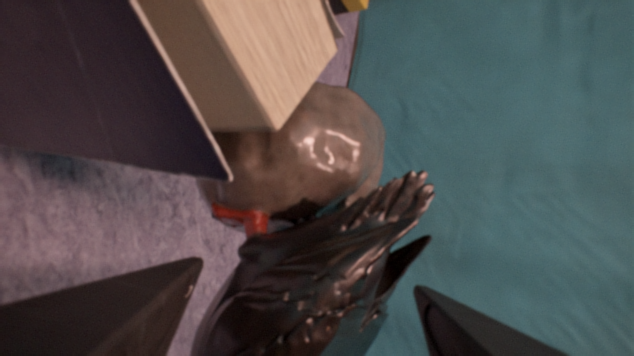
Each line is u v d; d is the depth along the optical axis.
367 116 0.105
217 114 0.068
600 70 0.314
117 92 0.056
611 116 0.303
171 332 0.077
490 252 0.336
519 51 0.355
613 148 0.298
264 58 0.059
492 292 0.334
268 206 0.096
